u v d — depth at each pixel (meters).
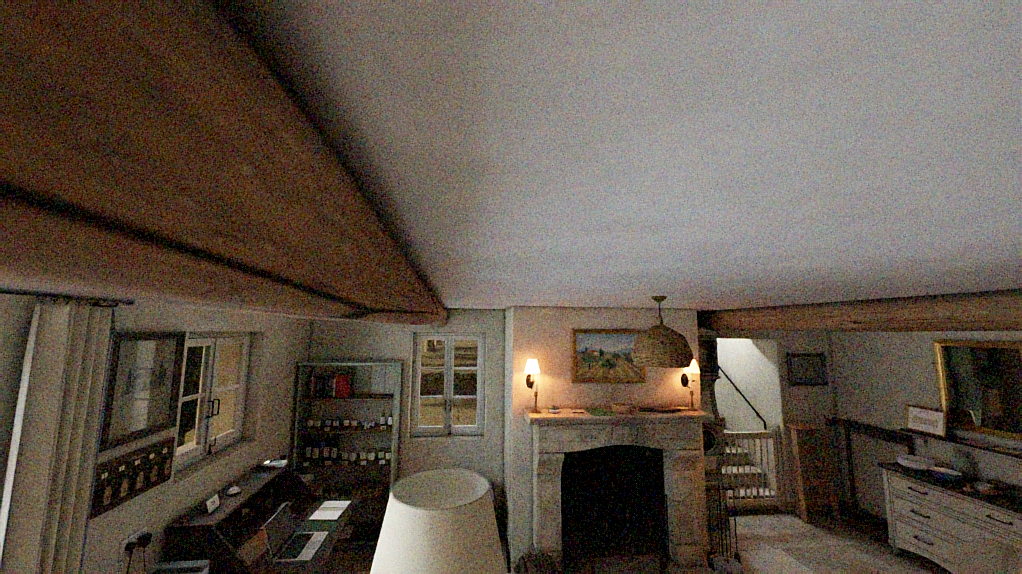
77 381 1.514
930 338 3.759
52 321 1.444
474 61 0.327
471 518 1.100
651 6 0.270
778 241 0.969
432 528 1.056
